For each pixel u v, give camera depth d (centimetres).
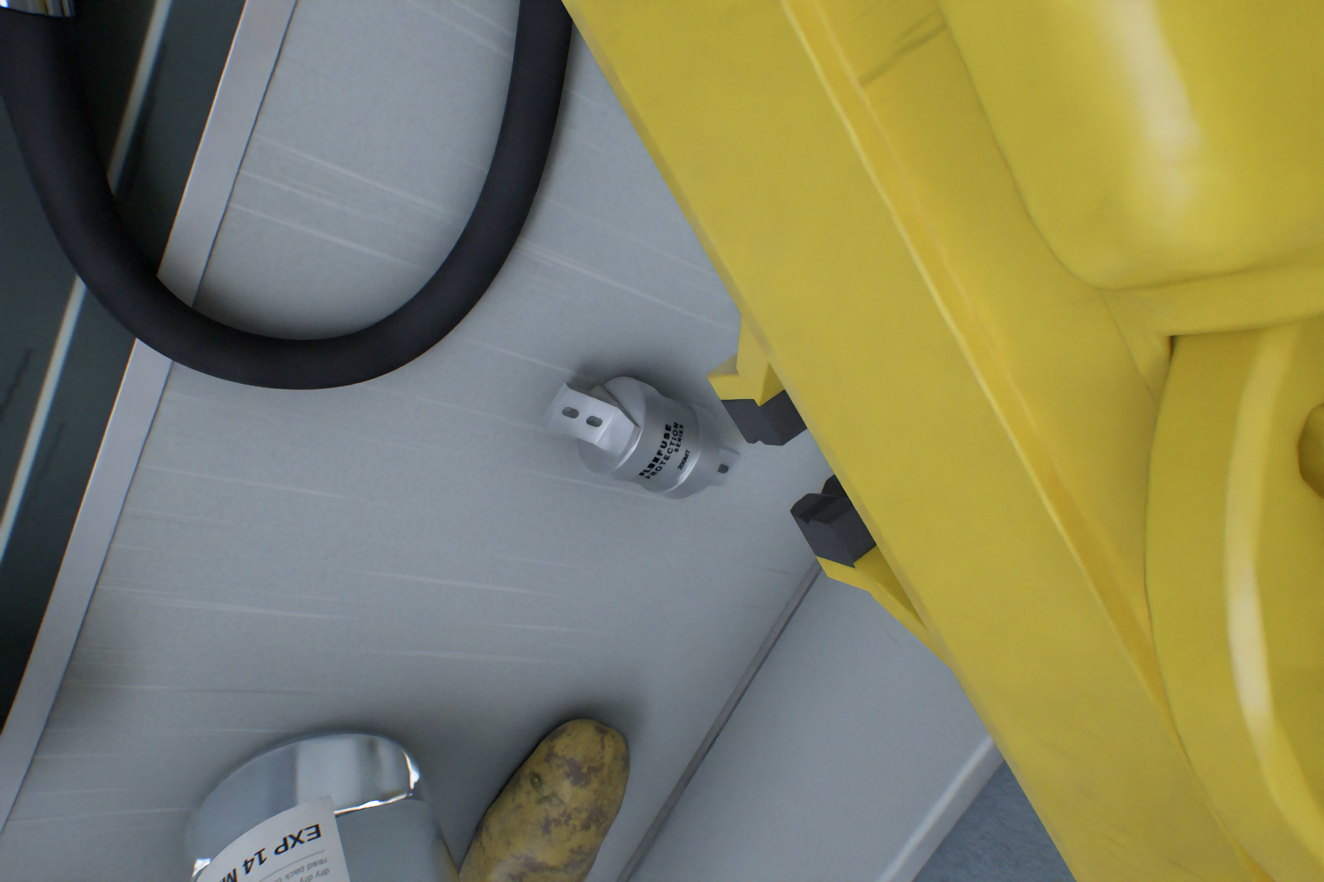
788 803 33.1
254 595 23.5
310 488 22.7
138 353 19.2
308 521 23.2
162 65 16.8
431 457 23.9
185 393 20.1
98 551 21.0
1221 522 5.1
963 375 7.7
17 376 18.4
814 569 34.0
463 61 19.3
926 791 29.0
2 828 23.6
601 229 22.7
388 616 25.9
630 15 8.8
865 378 9.1
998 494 8.4
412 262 20.9
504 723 30.6
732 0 7.4
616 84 9.9
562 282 23.0
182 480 21.1
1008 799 30.0
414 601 26.1
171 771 25.2
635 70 9.3
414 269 21.0
